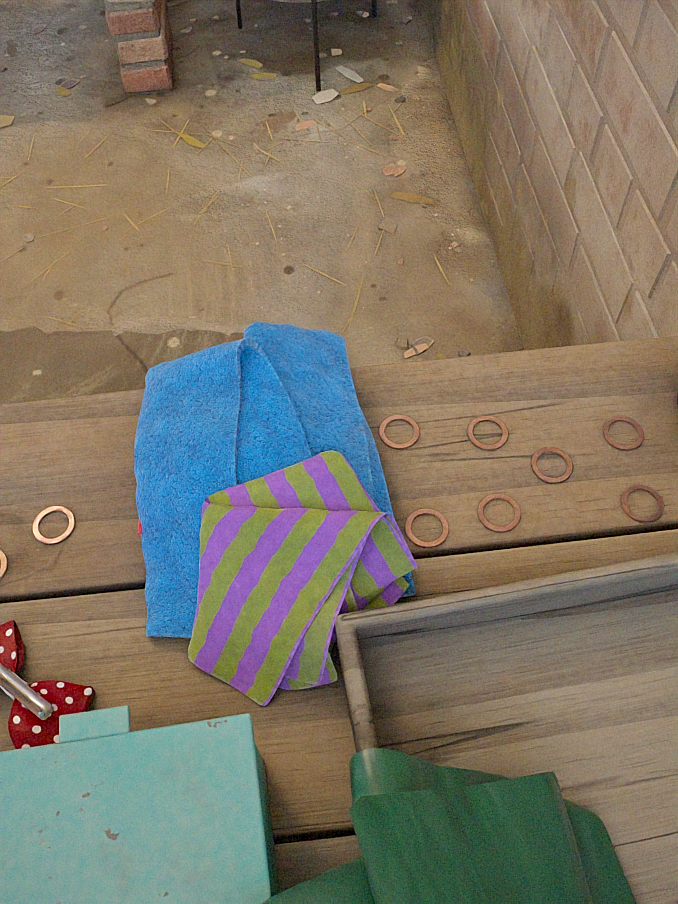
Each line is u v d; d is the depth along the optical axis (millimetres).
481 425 499
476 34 1555
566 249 1187
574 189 1123
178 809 326
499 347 1462
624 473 479
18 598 451
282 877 369
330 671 408
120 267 1596
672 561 405
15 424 508
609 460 484
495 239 1570
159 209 1682
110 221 1667
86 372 1452
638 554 451
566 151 1137
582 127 1065
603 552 452
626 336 1000
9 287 1576
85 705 406
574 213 1141
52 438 502
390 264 1581
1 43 2039
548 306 1289
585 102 1044
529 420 500
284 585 407
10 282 1583
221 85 1908
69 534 465
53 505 477
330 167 1739
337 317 1512
